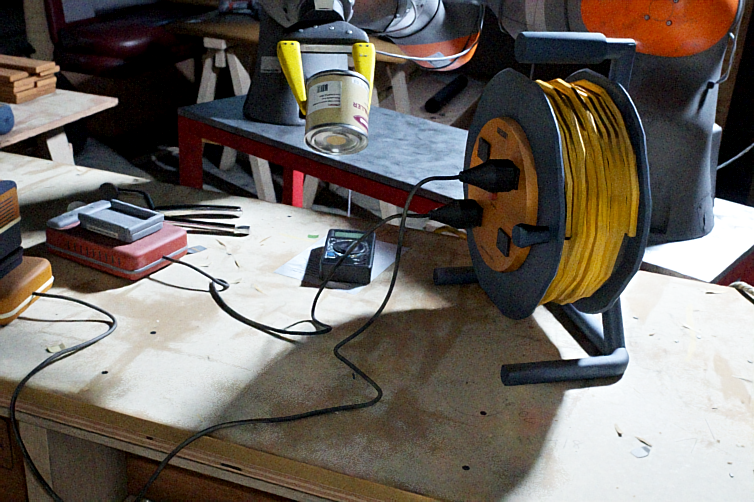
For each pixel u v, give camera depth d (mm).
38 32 4677
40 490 991
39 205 1338
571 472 815
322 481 805
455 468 810
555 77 5080
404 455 824
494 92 1013
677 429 891
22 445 887
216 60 3709
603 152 899
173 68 5199
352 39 1106
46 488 904
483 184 921
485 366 982
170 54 5022
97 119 4761
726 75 1349
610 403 927
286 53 1071
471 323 1073
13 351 950
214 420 856
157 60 4905
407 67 4863
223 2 3973
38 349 957
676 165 1368
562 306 1110
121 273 1110
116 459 1104
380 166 1646
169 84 5190
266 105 1866
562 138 890
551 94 938
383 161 1675
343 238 1225
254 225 1318
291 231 1305
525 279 951
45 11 4634
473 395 926
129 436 871
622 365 972
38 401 892
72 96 2656
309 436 842
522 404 915
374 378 945
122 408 865
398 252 936
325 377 940
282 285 1138
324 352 988
